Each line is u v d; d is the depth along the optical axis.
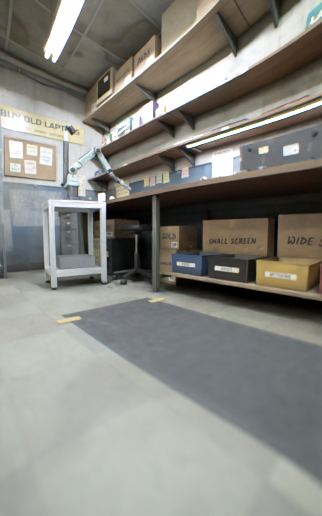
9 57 2.518
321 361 0.732
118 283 2.130
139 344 0.910
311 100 1.245
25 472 0.385
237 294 1.702
